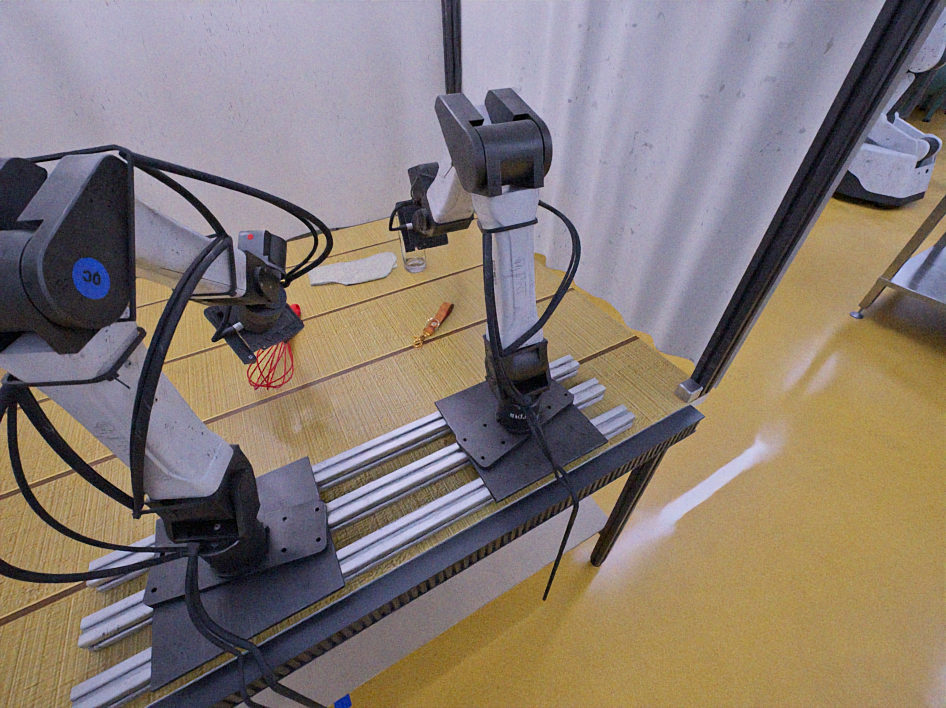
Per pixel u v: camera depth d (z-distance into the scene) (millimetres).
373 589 496
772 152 530
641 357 781
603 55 709
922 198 3094
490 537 539
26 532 553
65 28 746
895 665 1079
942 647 1106
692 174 624
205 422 685
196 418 382
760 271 548
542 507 568
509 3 860
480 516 557
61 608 484
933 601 1186
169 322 298
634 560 1285
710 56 542
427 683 1070
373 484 563
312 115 1015
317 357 798
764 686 1053
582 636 1140
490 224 454
